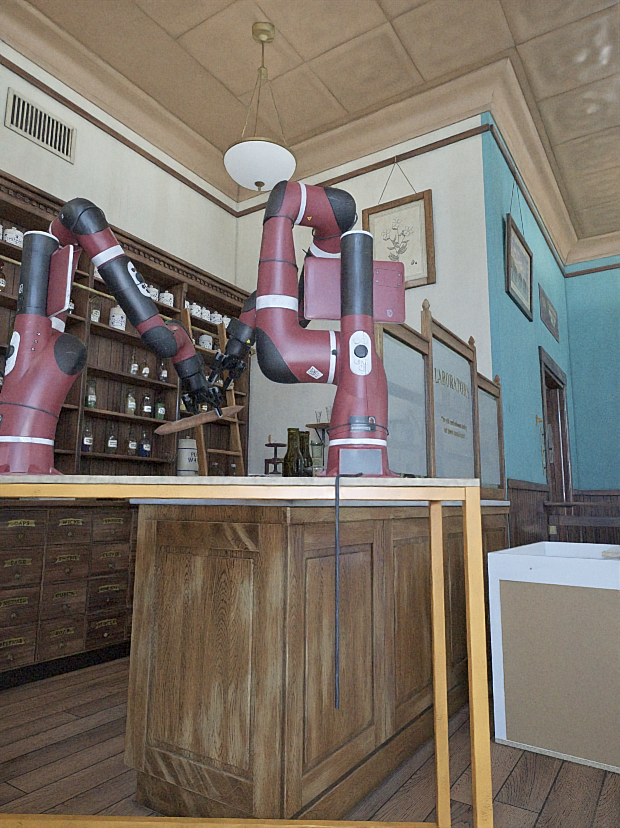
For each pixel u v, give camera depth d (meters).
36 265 1.366
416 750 2.060
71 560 2.991
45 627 2.840
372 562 1.910
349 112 4.225
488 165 3.867
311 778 1.506
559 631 2.065
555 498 5.534
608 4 3.288
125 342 3.896
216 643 1.568
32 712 2.396
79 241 1.528
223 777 1.489
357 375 1.288
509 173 4.338
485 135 3.911
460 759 1.991
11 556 2.725
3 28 3.339
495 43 3.581
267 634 1.476
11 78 3.396
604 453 5.959
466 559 1.086
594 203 5.467
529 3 3.294
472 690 1.039
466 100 3.967
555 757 2.013
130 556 3.313
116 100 3.994
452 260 3.914
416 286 4.016
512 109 4.113
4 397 1.296
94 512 3.135
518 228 4.457
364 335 1.315
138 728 1.680
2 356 3.177
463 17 3.395
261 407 4.663
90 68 3.761
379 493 1.102
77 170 3.736
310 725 1.525
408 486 1.128
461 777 1.860
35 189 3.140
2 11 3.302
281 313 1.365
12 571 2.723
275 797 1.395
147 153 4.242
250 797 1.435
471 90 3.919
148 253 3.847
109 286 1.561
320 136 4.491
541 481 4.405
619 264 6.118
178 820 1.355
